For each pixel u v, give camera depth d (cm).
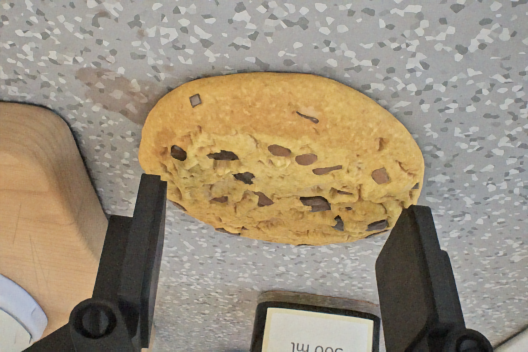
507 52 12.6
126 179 20.1
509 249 20.3
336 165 15.3
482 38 12.4
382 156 15.1
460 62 13.1
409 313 14.3
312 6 12.5
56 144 16.9
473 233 19.7
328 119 14.2
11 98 17.0
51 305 27.4
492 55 12.7
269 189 16.7
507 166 16.2
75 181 18.6
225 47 14.0
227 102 14.4
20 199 17.8
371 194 16.1
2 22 14.2
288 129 14.5
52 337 12.0
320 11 12.5
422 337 13.7
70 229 19.2
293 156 15.2
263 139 14.9
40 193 17.3
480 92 13.8
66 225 18.9
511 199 17.6
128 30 13.9
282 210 17.9
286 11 12.7
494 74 13.2
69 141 17.6
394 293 15.6
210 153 15.7
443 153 16.1
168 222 22.4
